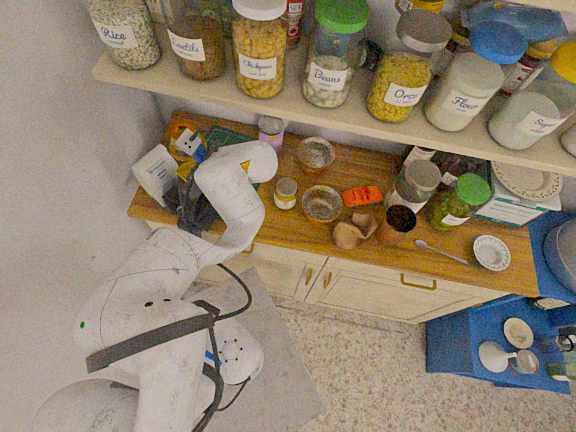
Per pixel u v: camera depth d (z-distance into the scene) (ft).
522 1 1.279
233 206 1.707
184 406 1.101
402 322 5.443
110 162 2.755
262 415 2.737
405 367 5.137
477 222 3.119
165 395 1.021
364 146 3.390
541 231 3.614
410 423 4.806
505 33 1.668
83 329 1.087
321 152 3.160
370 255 2.859
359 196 3.049
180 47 1.842
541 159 2.050
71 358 2.771
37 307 2.260
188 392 1.110
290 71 2.180
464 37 1.984
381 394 4.935
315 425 4.676
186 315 1.095
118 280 1.187
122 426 1.058
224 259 1.589
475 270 2.895
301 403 2.803
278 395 2.813
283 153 3.254
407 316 4.782
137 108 3.005
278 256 3.375
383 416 4.810
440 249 2.953
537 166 2.062
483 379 4.902
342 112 2.063
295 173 3.162
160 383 1.008
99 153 2.588
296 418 2.752
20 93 1.812
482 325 4.219
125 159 2.973
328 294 4.447
